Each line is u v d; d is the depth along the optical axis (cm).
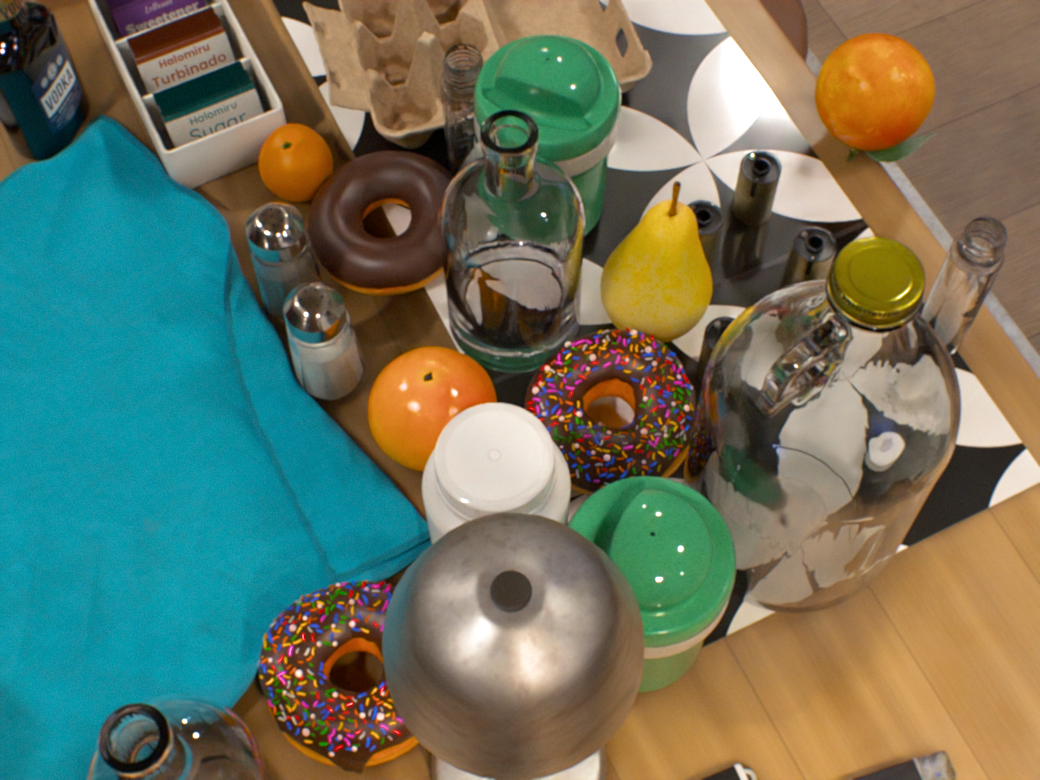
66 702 80.6
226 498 86.7
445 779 77.1
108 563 84.8
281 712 76.7
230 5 105.3
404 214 96.0
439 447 69.2
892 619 82.8
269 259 85.6
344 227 91.4
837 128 93.8
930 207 207.5
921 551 84.7
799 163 97.7
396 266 90.1
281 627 78.7
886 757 79.1
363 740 75.3
